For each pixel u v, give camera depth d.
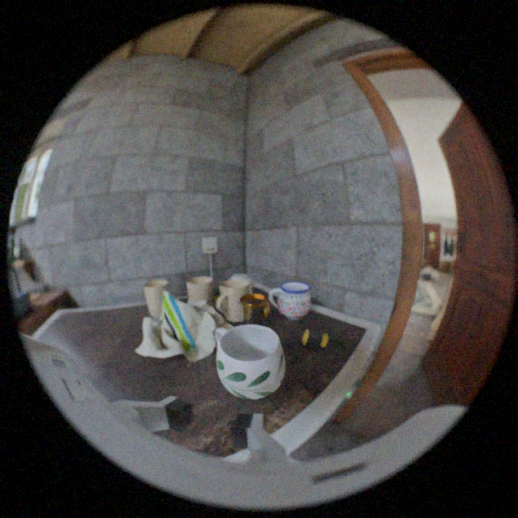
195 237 0.741
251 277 0.916
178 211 0.665
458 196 0.299
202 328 0.286
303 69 0.323
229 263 0.886
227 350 0.189
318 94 0.351
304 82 0.367
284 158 0.596
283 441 0.071
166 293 0.311
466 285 0.272
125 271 0.513
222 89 0.616
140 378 0.128
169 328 0.257
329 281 0.497
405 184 0.259
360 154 0.331
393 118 0.195
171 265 0.672
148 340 0.190
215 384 0.163
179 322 0.258
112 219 0.443
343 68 0.182
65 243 0.251
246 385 0.121
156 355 0.169
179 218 0.673
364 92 0.215
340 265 0.459
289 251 0.644
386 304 0.329
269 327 0.341
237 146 0.813
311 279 0.563
